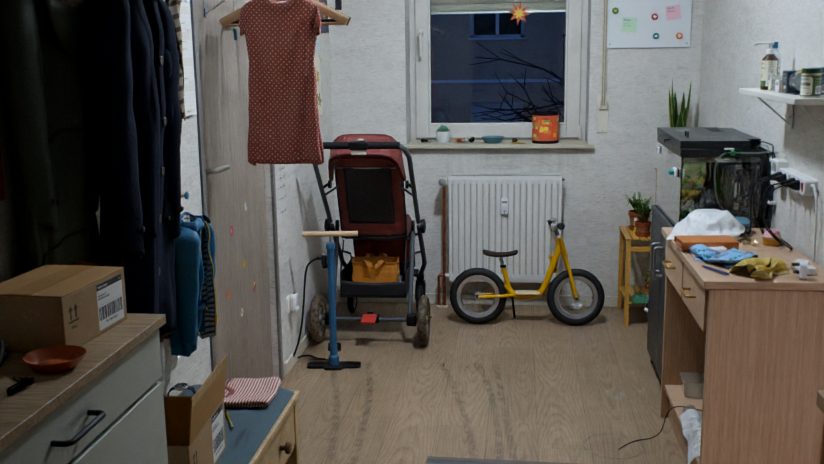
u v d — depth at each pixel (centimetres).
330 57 516.5
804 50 314.6
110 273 180.4
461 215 513.2
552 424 362.6
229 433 244.9
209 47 324.4
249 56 317.4
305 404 386.7
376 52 513.0
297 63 315.7
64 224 198.2
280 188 411.2
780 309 275.1
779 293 274.3
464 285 493.8
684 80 496.8
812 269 279.1
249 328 376.0
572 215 517.9
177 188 229.3
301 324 427.8
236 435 243.4
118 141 199.1
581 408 378.2
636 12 491.7
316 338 458.6
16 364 161.0
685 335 360.2
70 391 150.3
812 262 295.9
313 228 478.3
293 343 437.7
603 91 500.5
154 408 188.4
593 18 496.0
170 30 221.2
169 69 222.1
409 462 331.2
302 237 454.0
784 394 280.0
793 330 275.9
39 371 156.1
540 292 488.9
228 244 347.7
